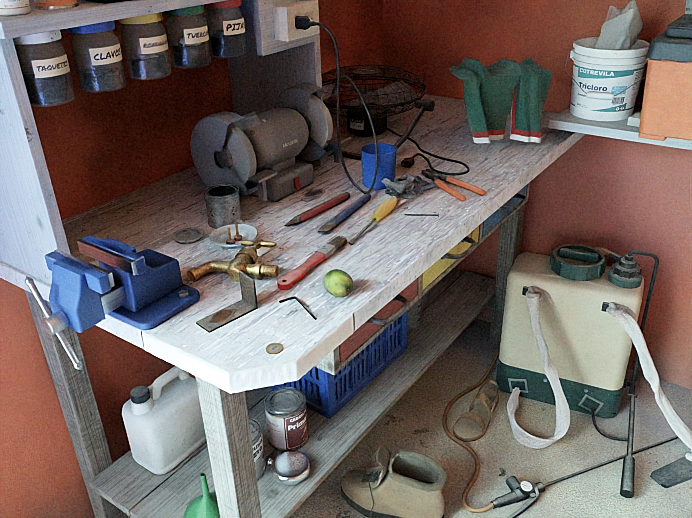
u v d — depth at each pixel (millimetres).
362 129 1902
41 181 1082
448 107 2168
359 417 1811
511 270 2033
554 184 2187
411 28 2257
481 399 2075
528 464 1935
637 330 1842
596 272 1925
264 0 1378
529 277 1989
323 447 1716
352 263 1251
